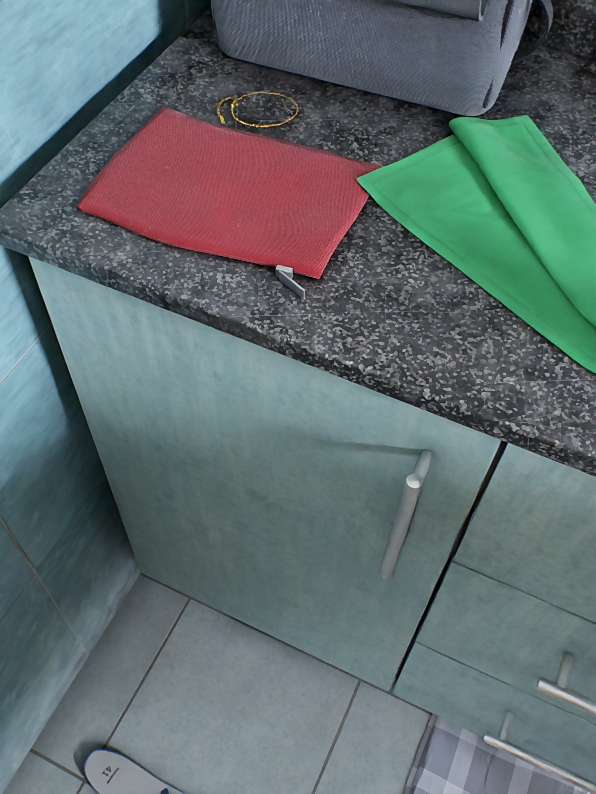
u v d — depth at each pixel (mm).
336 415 603
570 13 705
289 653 1217
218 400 666
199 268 559
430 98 659
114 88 722
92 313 649
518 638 761
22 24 585
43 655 1050
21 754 1106
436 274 562
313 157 628
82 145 636
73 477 937
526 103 685
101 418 800
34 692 1068
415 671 959
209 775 1115
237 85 689
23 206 592
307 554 832
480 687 904
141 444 806
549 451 490
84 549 1045
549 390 505
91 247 569
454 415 504
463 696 951
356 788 1110
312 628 1007
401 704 1178
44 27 608
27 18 588
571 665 734
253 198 599
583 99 691
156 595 1266
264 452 701
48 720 1151
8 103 602
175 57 711
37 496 873
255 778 1114
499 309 544
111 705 1166
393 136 653
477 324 536
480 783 1114
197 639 1226
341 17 631
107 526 1088
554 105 684
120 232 579
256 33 670
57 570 992
